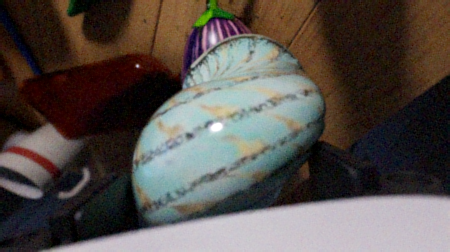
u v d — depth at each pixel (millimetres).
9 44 347
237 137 81
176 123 90
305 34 238
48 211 1683
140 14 269
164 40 281
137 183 98
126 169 476
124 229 101
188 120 88
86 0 258
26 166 372
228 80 101
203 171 81
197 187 82
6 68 378
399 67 237
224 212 87
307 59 252
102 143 440
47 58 345
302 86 100
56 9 294
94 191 87
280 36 245
